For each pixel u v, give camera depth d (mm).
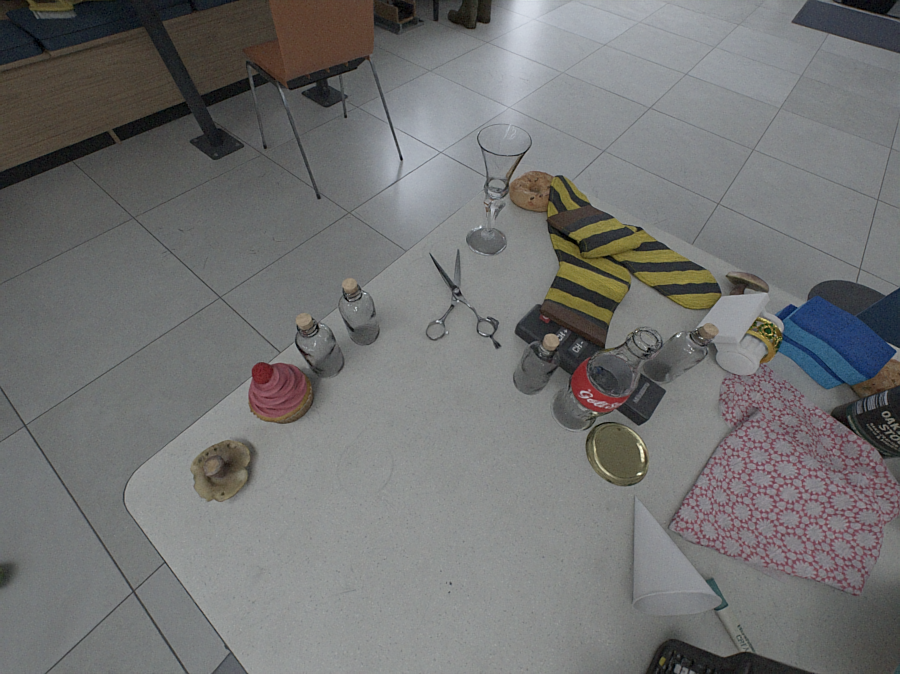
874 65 2803
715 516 358
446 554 334
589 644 306
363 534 339
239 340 1267
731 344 419
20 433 1068
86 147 1730
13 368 1172
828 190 1914
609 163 1939
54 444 1057
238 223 1563
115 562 920
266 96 2111
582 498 366
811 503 354
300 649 295
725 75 2574
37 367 1178
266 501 349
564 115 2173
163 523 335
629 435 393
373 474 367
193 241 1496
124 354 1217
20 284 1341
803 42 2973
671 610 318
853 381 414
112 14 1546
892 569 347
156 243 1480
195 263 1436
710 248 1635
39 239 1459
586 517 357
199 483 340
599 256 520
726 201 1820
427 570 327
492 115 2131
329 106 2085
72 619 857
